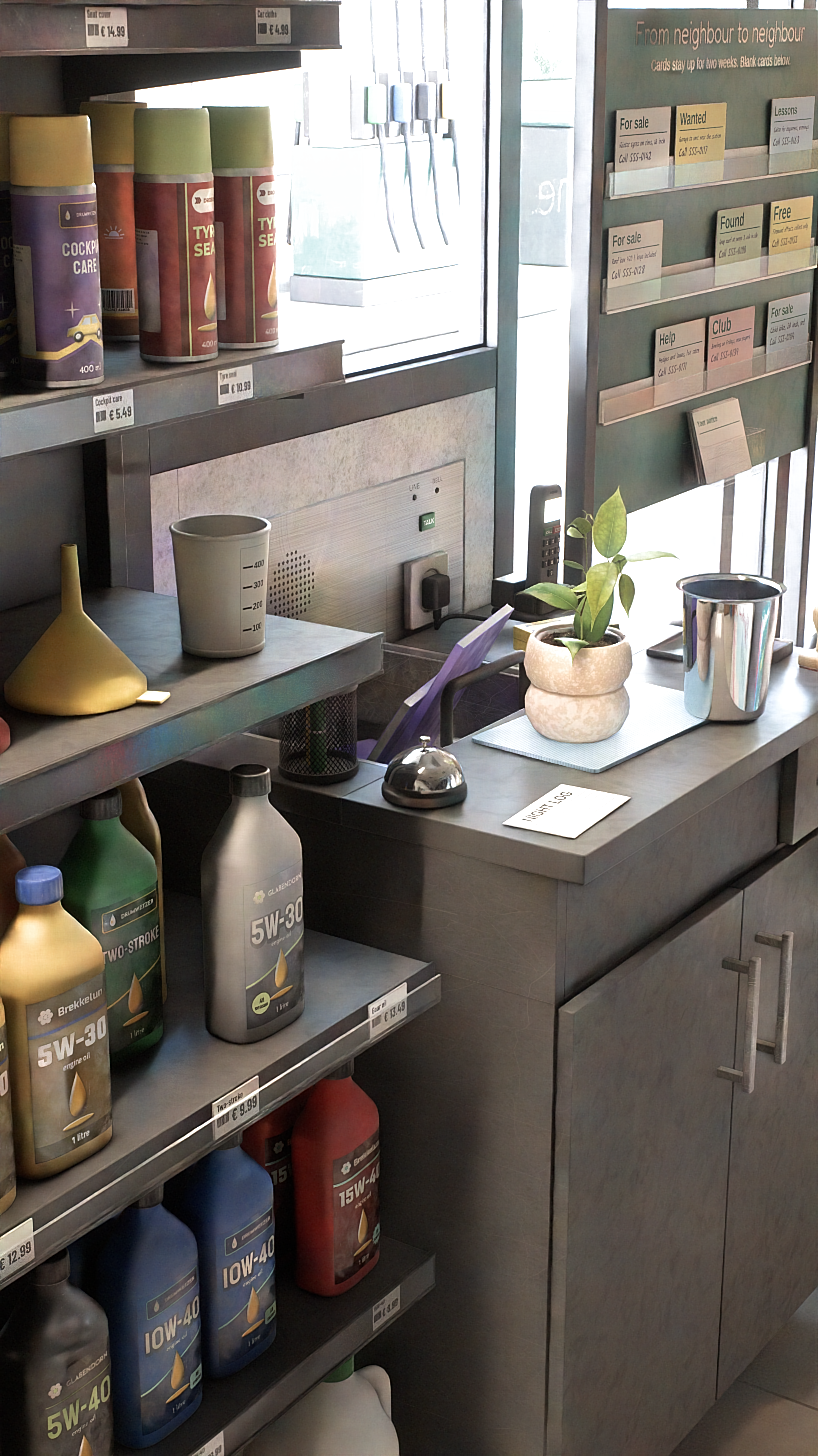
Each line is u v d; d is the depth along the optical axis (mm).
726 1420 2660
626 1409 2307
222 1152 1869
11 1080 1607
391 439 2569
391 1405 2306
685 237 2942
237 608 1856
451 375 2651
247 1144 2025
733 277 3073
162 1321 1792
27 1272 1669
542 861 1998
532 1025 2061
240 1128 1777
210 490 2301
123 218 1841
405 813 2076
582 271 2732
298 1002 1888
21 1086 1605
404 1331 2266
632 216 2809
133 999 1806
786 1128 2558
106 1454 1740
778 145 3118
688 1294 2395
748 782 2328
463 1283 2200
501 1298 2176
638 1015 2153
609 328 2811
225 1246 1867
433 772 2079
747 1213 2501
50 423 1593
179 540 1845
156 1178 1700
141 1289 1766
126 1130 1708
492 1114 2118
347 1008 1918
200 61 1870
